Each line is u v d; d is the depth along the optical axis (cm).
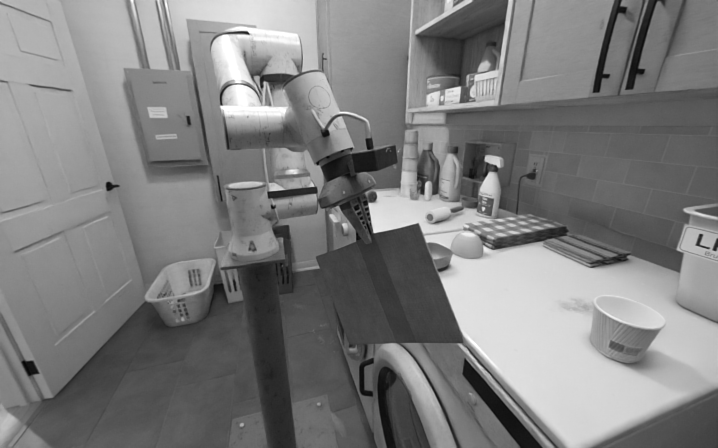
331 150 47.1
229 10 199.7
